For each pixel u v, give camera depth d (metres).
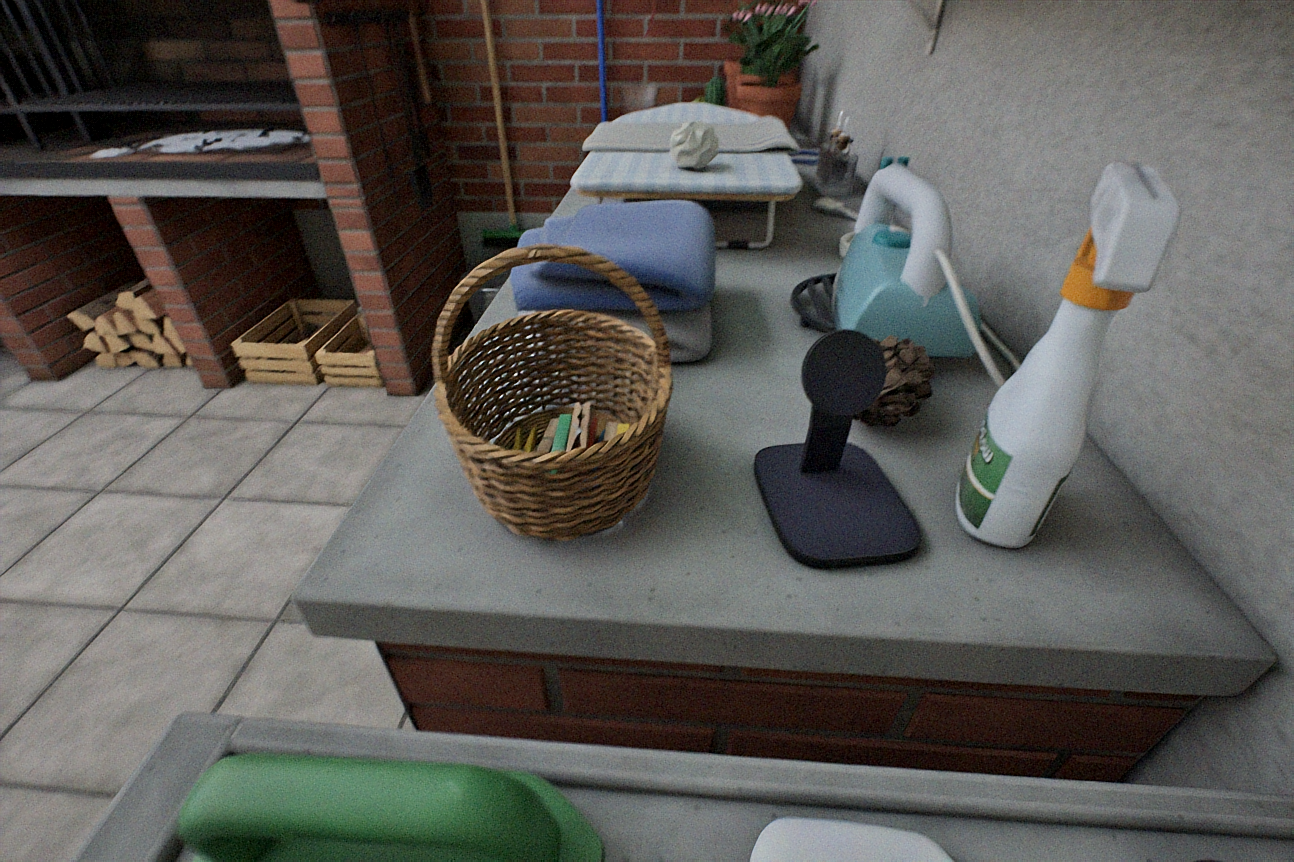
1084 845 0.265
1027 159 0.633
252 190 1.779
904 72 1.027
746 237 0.915
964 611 0.358
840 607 0.360
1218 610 0.357
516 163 2.356
